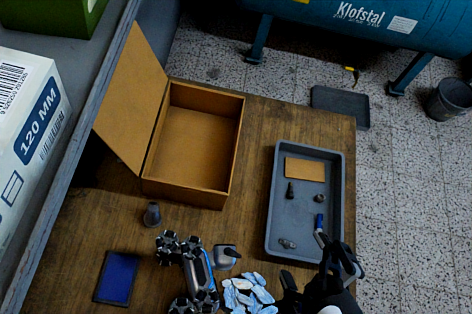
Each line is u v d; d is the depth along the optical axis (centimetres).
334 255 56.8
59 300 81.5
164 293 85.4
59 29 47.9
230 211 96.6
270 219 92.0
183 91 101.2
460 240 201.9
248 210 97.5
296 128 111.5
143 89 86.5
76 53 48.3
